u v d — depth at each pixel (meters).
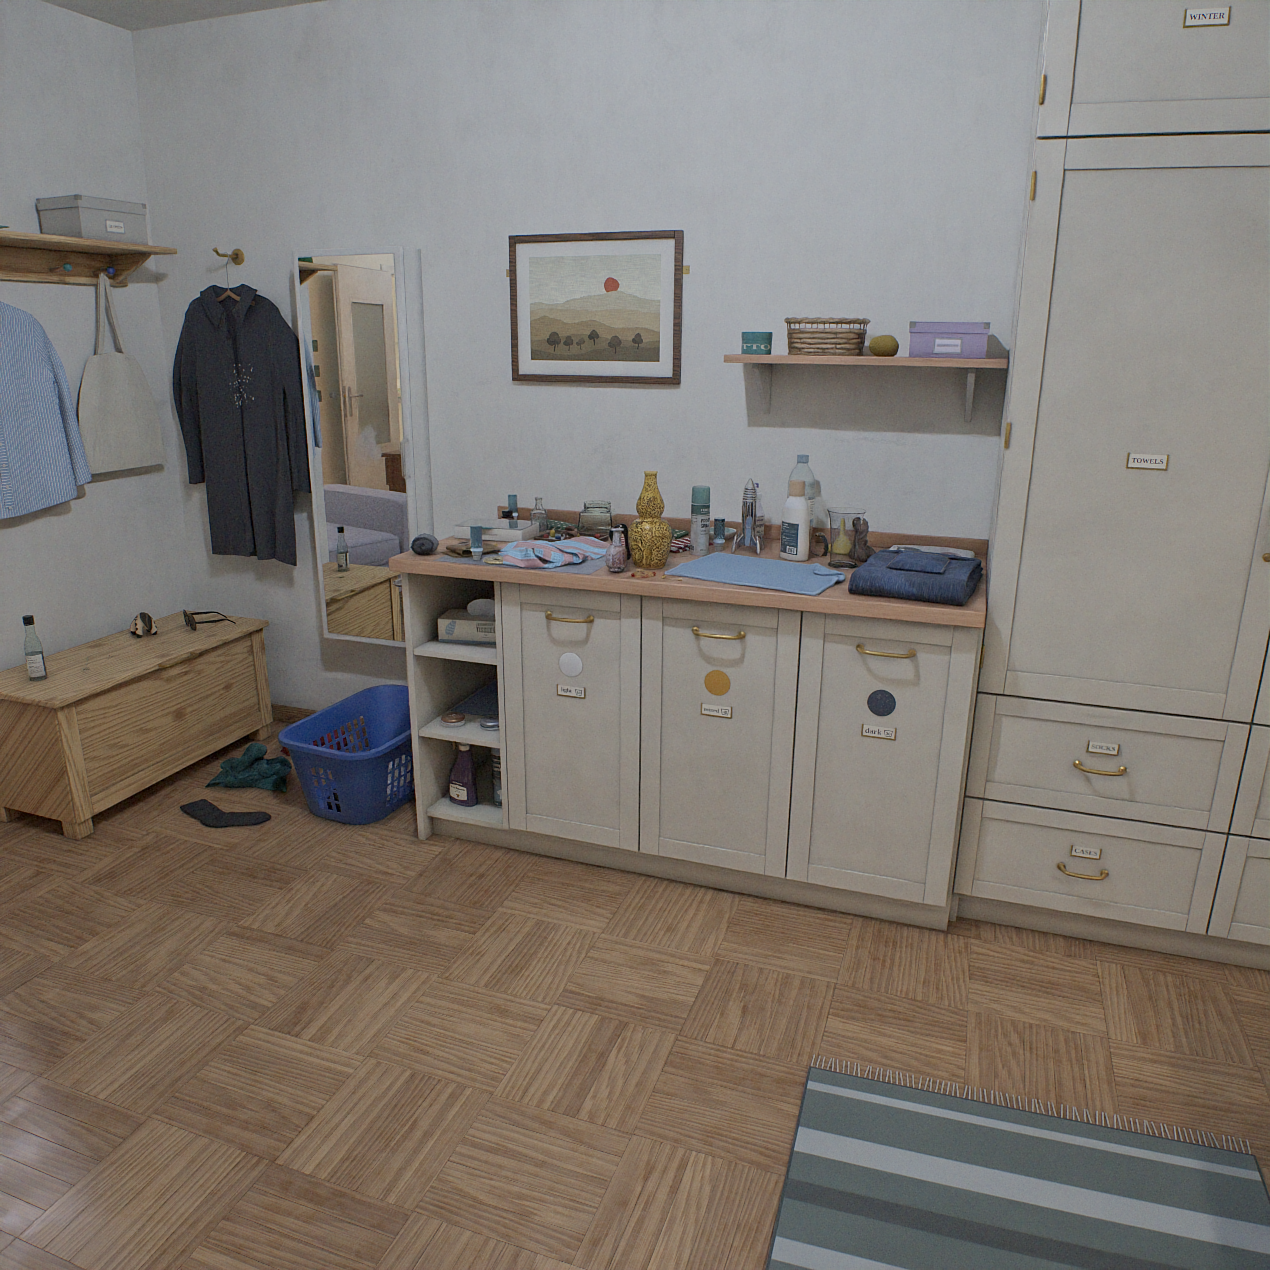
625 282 2.884
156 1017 2.128
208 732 3.357
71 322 3.157
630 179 2.811
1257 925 2.248
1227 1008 2.177
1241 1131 1.823
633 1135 1.828
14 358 2.912
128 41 3.225
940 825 2.358
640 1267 1.557
